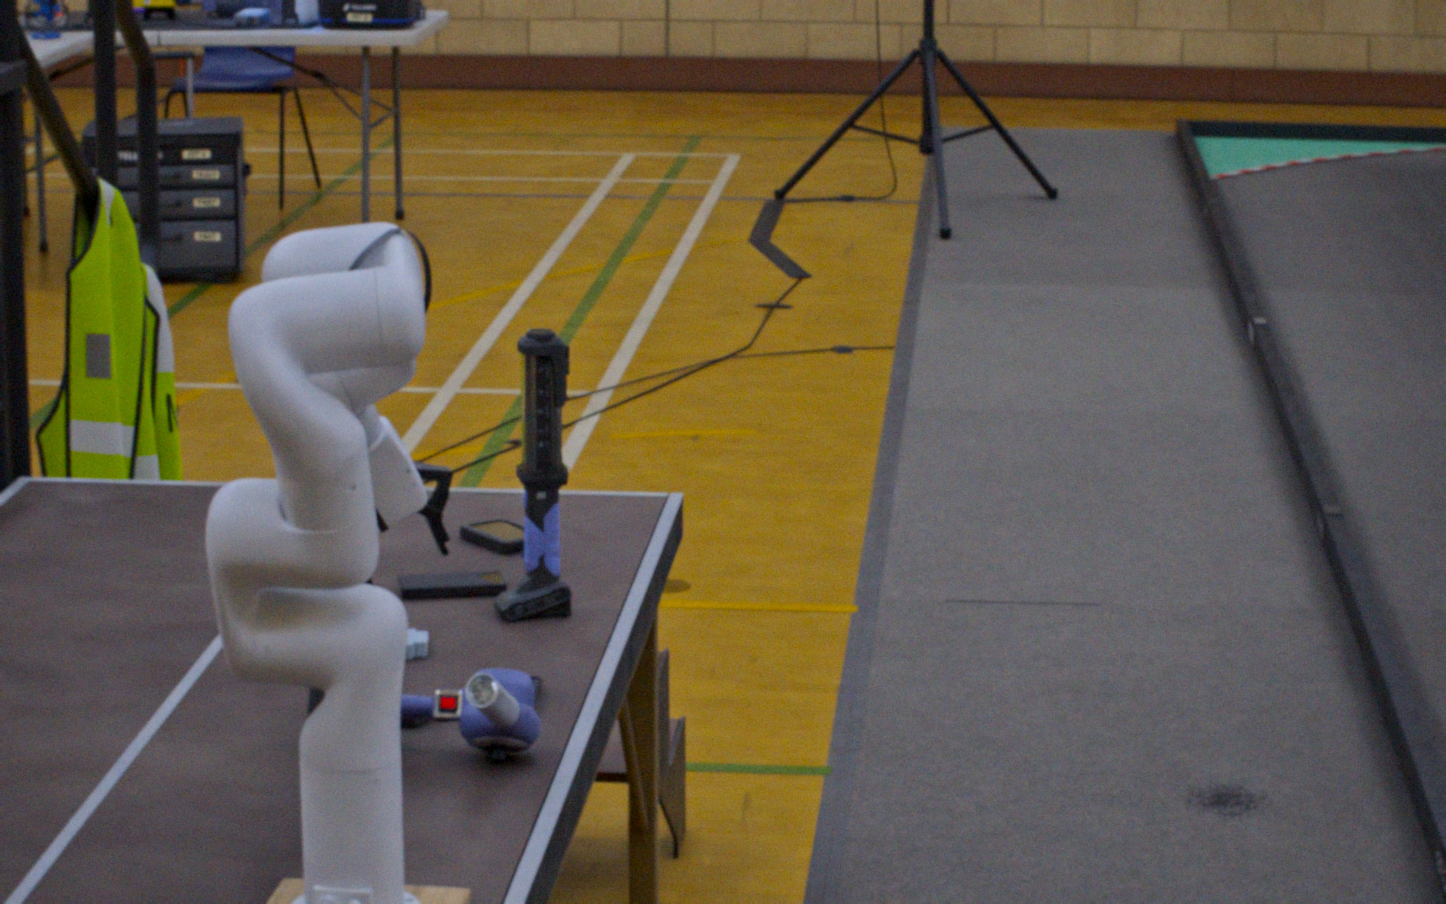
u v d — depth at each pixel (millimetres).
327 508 2978
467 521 4693
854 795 6080
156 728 3764
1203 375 9696
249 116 15215
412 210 12571
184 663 4015
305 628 3063
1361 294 10983
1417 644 7022
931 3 12380
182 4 11895
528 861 3358
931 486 8368
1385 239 12061
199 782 3586
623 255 11618
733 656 6948
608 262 11481
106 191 5387
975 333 10279
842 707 6610
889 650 6977
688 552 7757
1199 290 11021
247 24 11670
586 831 5899
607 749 5688
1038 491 8322
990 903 5546
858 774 6196
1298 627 7149
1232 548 7792
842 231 12138
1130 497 8267
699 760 6287
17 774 3601
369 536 3022
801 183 13253
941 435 8920
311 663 3067
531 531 4199
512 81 16141
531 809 3515
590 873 5692
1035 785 6136
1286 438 8868
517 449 8759
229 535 3012
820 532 7941
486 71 16140
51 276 11222
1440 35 15768
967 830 5897
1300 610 7278
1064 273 11306
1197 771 6212
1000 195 12959
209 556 3028
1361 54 15819
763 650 6991
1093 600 7355
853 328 10370
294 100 15771
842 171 13574
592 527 4664
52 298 10829
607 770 5580
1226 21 15836
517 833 3442
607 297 10855
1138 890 5603
